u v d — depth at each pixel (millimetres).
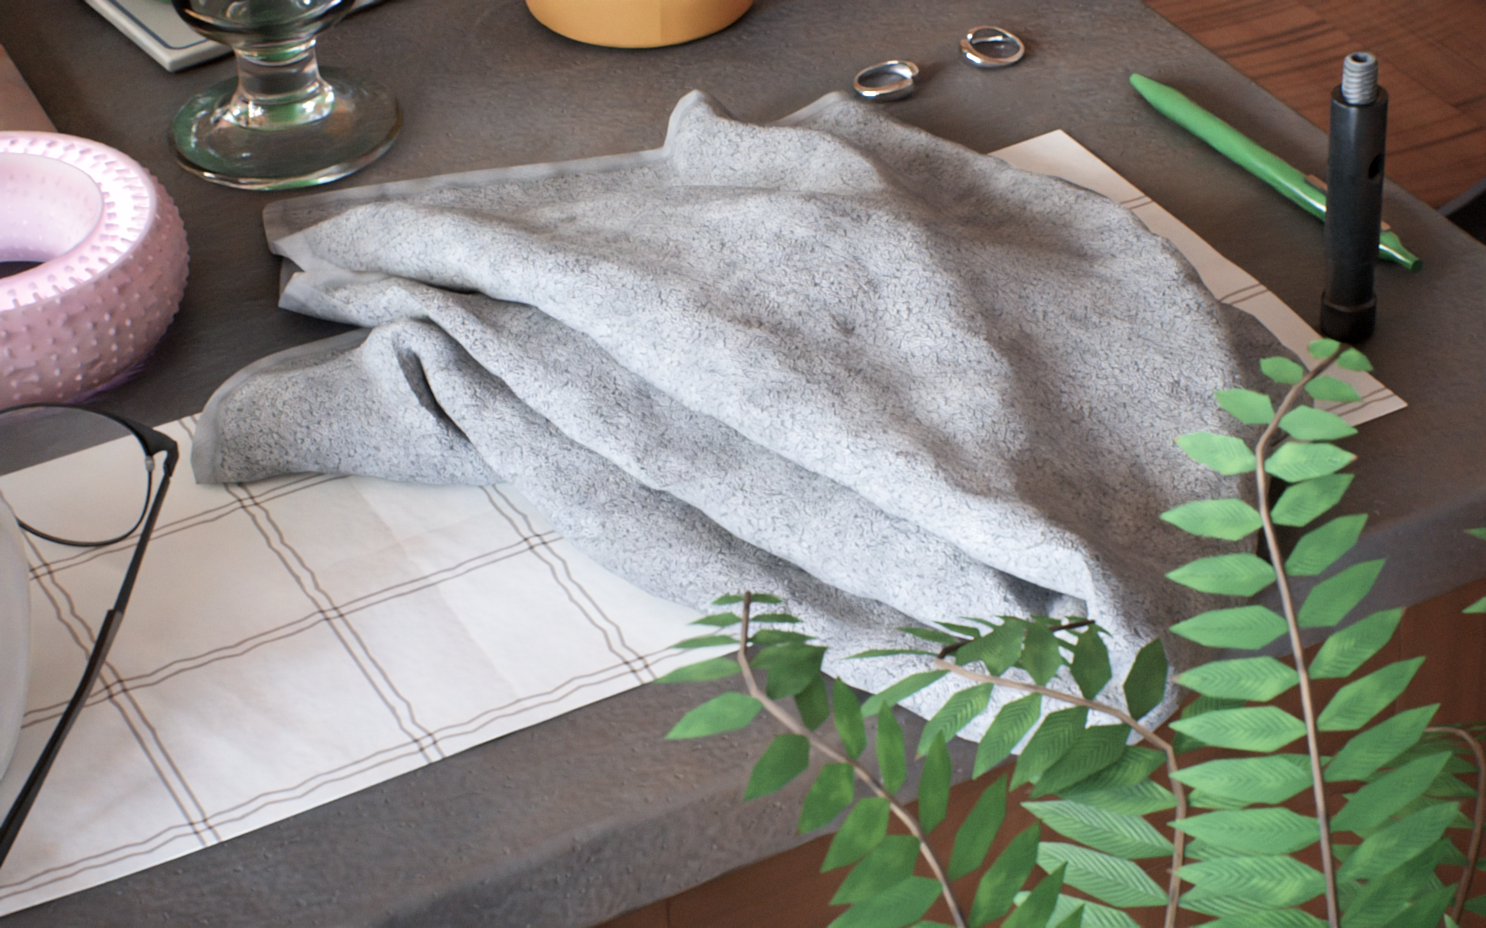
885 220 1011
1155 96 1165
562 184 1142
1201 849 771
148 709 938
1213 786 711
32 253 1120
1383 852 723
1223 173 1136
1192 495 944
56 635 966
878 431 934
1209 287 1077
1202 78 1186
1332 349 722
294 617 967
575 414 980
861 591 936
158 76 1224
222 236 1135
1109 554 897
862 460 928
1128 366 976
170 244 1077
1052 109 1174
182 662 953
